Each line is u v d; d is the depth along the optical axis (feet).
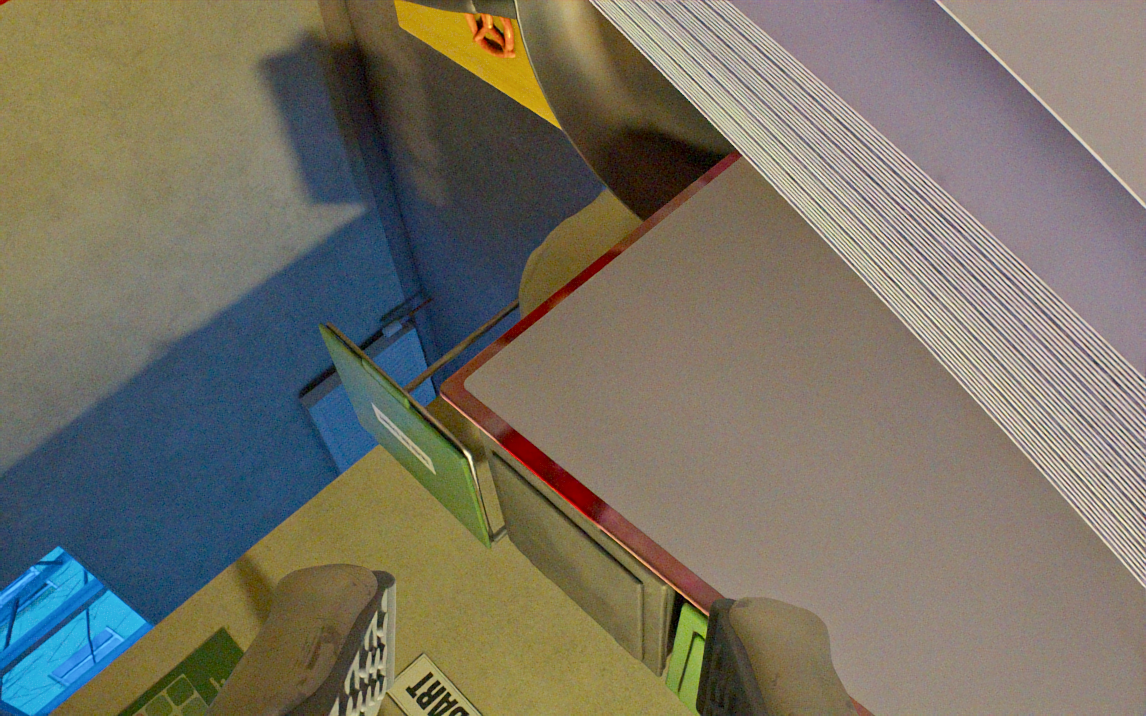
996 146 0.350
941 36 0.369
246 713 0.271
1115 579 0.657
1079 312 0.325
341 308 12.604
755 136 0.393
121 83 8.438
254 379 12.144
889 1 0.372
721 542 0.718
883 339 0.818
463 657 6.925
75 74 8.047
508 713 6.677
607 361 0.840
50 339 9.451
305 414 13.342
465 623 7.073
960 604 0.663
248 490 13.371
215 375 11.574
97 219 9.081
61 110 8.144
